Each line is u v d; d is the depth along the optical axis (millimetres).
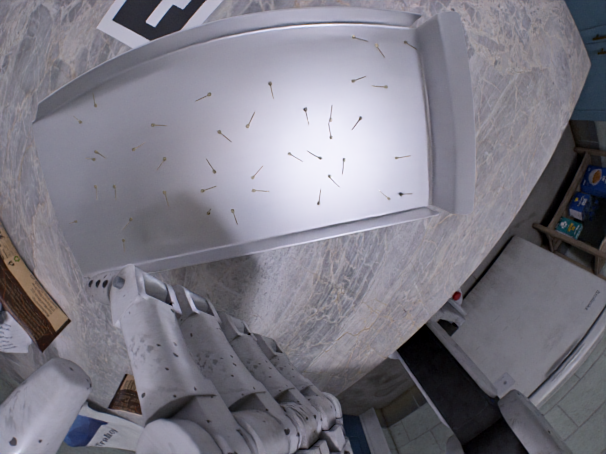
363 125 164
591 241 1008
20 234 134
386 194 187
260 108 148
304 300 214
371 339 252
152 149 144
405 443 1361
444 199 178
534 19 135
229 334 71
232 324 75
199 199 164
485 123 178
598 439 370
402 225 202
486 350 987
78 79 94
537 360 717
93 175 138
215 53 127
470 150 143
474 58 152
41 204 133
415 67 151
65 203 139
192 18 113
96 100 118
